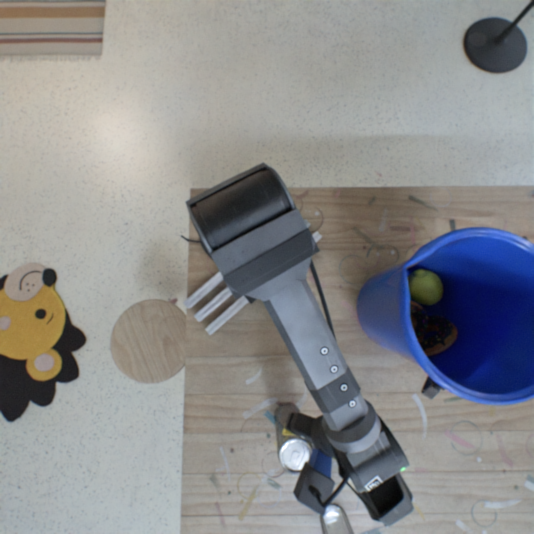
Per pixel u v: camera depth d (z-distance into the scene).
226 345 0.639
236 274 0.202
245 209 0.202
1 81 1.587
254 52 1.613
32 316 1.385
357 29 1.634
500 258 0.447
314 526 0.586
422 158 1.518
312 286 0.658
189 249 0.671
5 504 1.277
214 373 0.630
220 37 1.627
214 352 0.636
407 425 0.614
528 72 1.593
